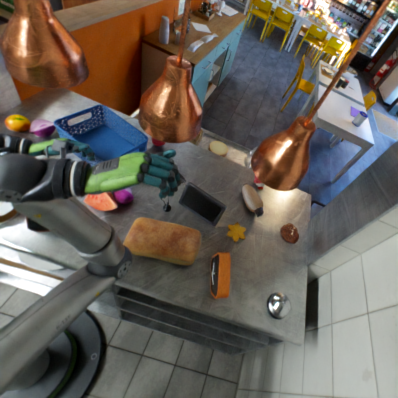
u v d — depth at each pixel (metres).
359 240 0.828
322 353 0.861
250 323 0.793
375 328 0.694
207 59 2.186
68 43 0.616
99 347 1.282
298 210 1.194
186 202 0.956
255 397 1.187
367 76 6.721
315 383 0.833
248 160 1.539
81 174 0.368
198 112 0.669
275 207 1.150
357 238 0.823
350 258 0.921
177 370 1.376
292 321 0.847
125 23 1.581
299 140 0.632
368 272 0.810
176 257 0.747
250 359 1.428
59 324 0.458
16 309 1.287
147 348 1.387
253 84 3.895
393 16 6.104
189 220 0.941
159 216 0.906
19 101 0.975
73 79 0.653
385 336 0.653
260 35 5.515
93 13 1.324
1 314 1.255
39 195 0.346
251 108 3.419
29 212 0.368
